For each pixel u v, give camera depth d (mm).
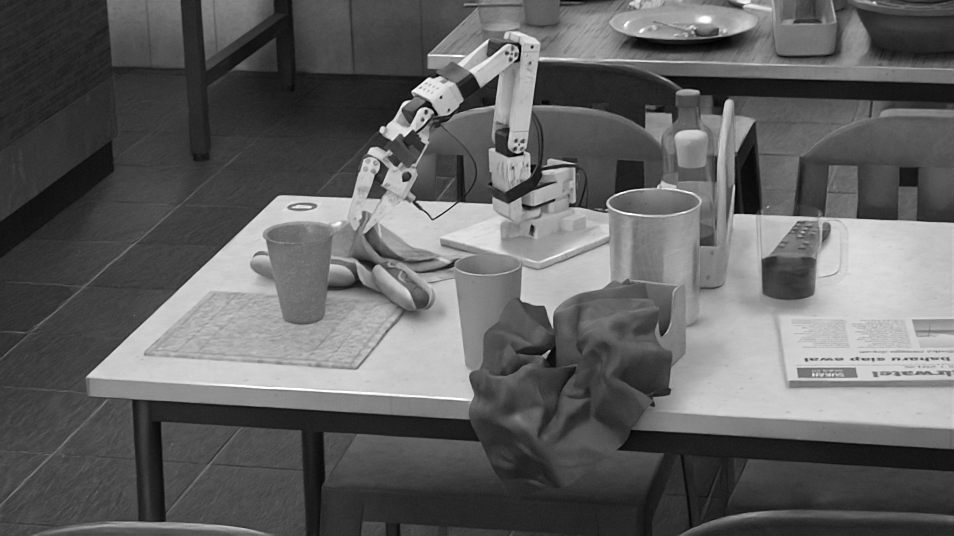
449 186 6154
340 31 7190
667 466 3431
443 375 2822
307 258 2941
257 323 2992
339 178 6247
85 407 4845
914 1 4126
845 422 2659
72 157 6066
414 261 3183
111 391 2853
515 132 3182
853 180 6090
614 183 3569
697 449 2749
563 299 3050
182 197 6133
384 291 3041
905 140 3479
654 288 2850
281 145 6543
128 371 2865
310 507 3573
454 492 3299
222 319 3009
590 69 3823
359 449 3447
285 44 7009
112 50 7374
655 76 3802
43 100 5887
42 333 5250
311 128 6689
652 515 3310
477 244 3227
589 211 3380
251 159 6428
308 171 6309
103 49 6226
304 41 7225
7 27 5675
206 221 5944
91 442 4680
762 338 2901
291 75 7034
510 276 2791
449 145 3613
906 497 3248
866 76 4068
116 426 4751
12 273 5625
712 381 2779
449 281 3126
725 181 3022
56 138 5968
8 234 5761
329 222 3255
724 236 3041
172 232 5872
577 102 3864
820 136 6462
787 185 6068
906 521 2239
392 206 3129
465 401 2754
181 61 7334
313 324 2980
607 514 3256
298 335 2948
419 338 2937
